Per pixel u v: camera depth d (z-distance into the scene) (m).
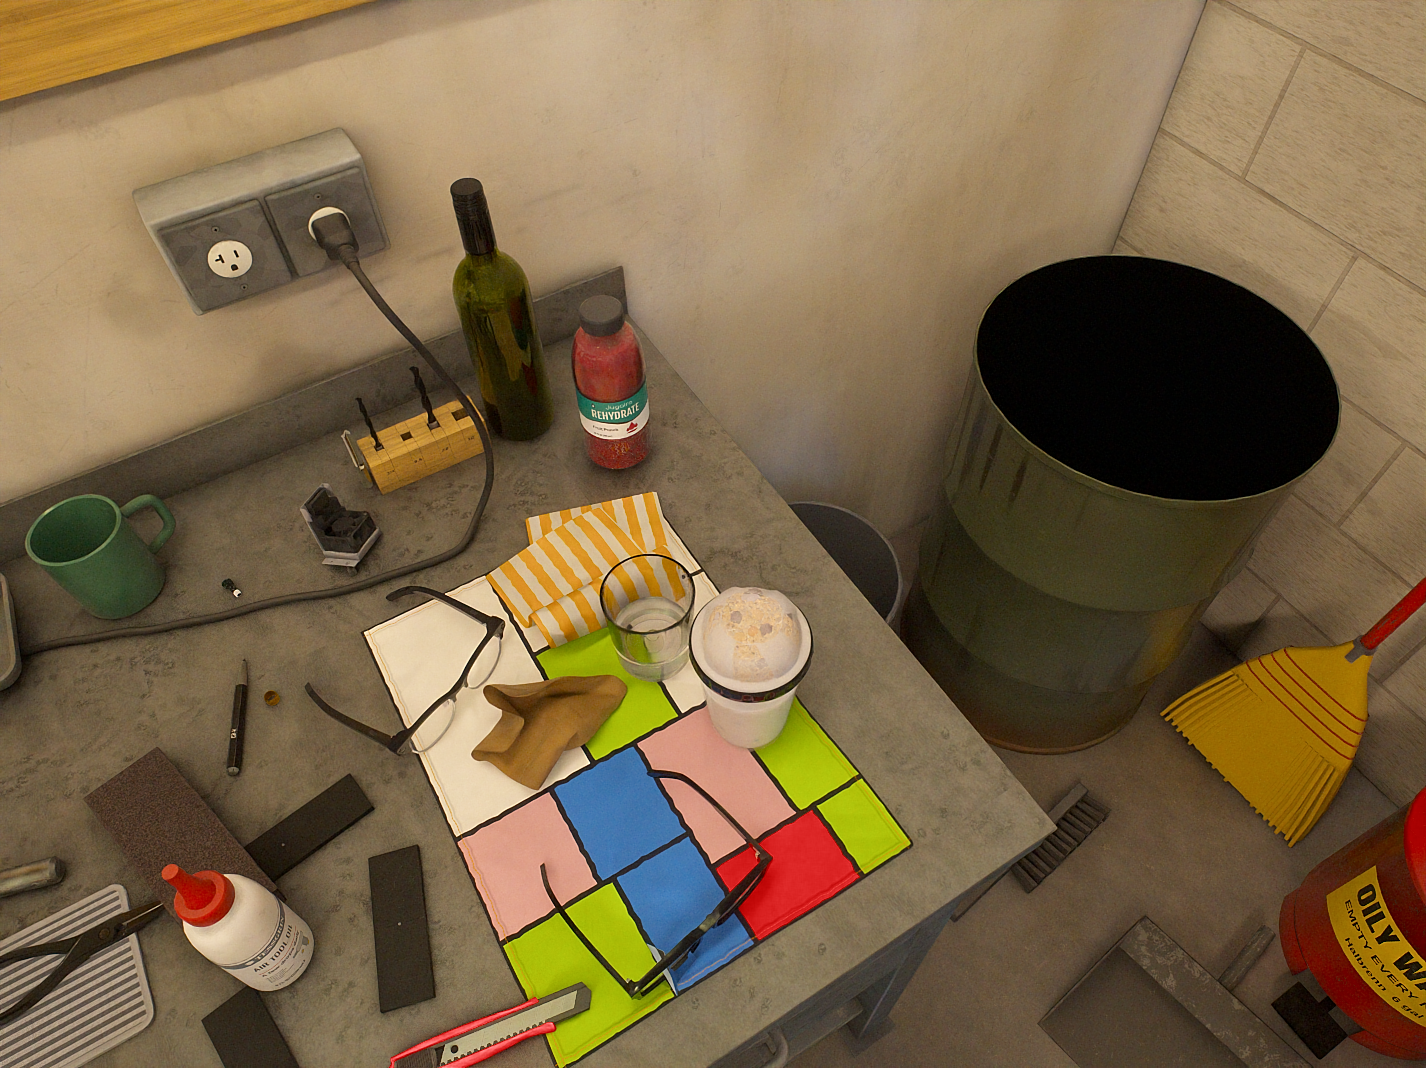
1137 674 1.581
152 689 0.900
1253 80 1.385
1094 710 1.661
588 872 0.794
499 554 0.986
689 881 0.789
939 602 1.669
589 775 0.844
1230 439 1.559
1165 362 1.587
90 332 0.889
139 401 0.961
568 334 1.174
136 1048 0.722
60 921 0.773
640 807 0.826
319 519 0.952
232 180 0.829
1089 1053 1.493
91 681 0.906
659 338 1.286
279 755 0.859
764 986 0.742
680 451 1.066
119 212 0.831
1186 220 1.579
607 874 0.793
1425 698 1.573
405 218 0.975
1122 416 1.707
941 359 1.693
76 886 0.793
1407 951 1.309
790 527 1.002
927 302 1.551
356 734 0.870
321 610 0.949
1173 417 1.643
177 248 0.816
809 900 0.778
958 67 1.231
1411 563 1.493
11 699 0.896
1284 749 1.614
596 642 0.923
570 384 1.130
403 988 0.739
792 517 1.010
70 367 0.901
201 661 0.917
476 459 1.063
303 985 0.746
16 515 0.957
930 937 1.077
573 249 1.111
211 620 0.938
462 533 1.003
